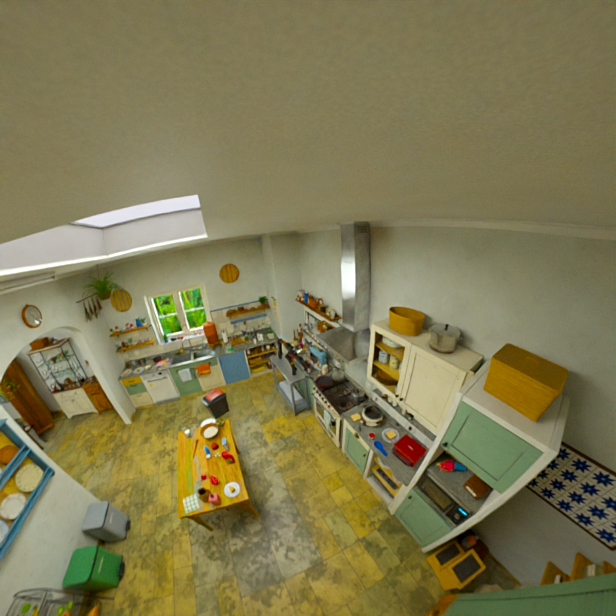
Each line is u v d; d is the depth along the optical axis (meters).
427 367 1.411
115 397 2.873
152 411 3.489
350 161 0.302
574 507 0.523
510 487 0.622
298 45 0.072
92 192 0.208
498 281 1.040
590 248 0.509
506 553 0.846
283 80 0.104
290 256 3.834
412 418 1.953
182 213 1.922
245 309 4.449
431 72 0.083
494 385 0.848
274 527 1.712
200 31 0.053
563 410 0.602
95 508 1.249
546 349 0.791
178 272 3.669
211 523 1.697
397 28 0.055
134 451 2.531
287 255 3.802
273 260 3.718
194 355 4.092
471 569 0.812
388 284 2.043
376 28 0.057
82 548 0.866
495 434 0.745
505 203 0.470
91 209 0.272
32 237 0.669
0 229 0.164
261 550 1.449
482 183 0.329
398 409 2.153
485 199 0.475
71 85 0.053
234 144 0.206
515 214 0.629
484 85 0.081
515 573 0.735
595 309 0.529
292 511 1.905
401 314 1.856
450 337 1.269
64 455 2.072
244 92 0.113
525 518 0.784
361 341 2.341
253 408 3.696
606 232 0.426
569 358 0.665
